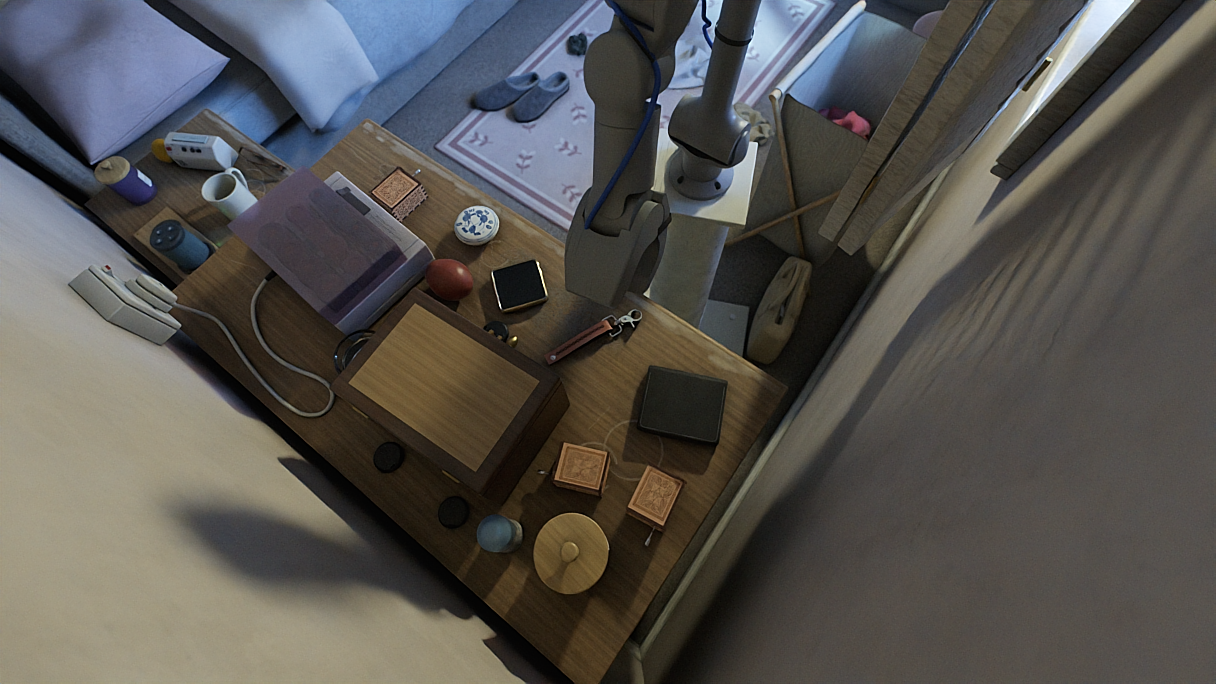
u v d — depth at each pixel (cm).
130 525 32.5
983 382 45.2
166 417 52.5
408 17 180.0
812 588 52.7
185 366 74.7
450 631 55.9
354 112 185.9
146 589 28.5
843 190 71.5
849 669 36.2
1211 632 16.8
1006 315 49.9
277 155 180.2
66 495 30.7
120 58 141.8
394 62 188.2
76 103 139.1
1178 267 30.0
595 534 60.7
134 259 129.4
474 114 217.9
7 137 123.6
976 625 27.1
